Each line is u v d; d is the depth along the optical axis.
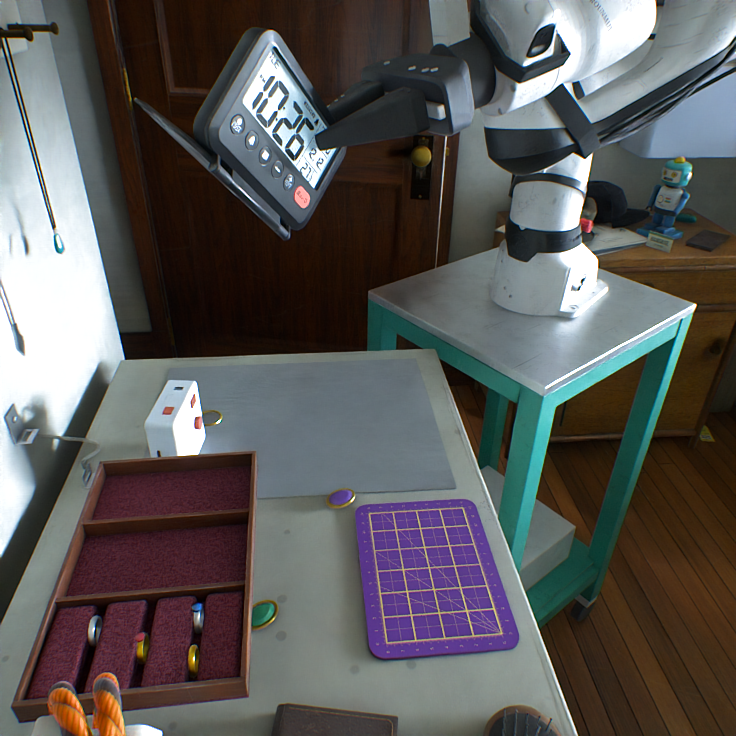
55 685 0.288
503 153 0.654
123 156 1.847
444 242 2.096
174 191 1.915
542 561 1.331
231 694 0.417
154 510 0.563
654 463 2.044
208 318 2.162
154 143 1.843
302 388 0.860
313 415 0.807
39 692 0.408
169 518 0.536
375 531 0.638
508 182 2.024
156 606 0.467
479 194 2.037
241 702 0.490
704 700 1.374
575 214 0.965
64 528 0.639
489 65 0.507
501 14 0.486
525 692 0.500
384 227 1.886
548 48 0.492
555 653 1.464
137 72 1.742
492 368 0.922
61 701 0.272
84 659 0.433
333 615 0.558
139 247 2.002
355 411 0.816
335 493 0.676
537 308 1.024
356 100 0.518
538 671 0.516
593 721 1.331
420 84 0.479
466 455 0.747
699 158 2.044
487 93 0.521
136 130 1.848
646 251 1.748
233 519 0.546
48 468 0.729
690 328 1.854
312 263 1.988
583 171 0.939
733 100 1.795
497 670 0.516
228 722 0.477
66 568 0.489
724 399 2.261
